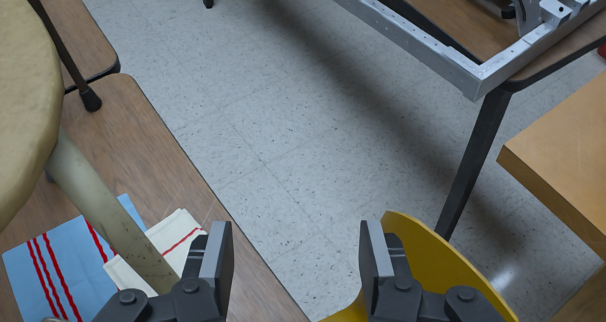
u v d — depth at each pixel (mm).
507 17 877
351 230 1559
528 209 1610
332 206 1612
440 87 1958
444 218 1315
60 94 269
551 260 1492
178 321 141
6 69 270
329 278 1458
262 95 1912
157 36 2131
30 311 609
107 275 648
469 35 977
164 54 2056
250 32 2148
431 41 885
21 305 614
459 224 1574
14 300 618
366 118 1848
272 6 2268
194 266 173
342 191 1648
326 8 2265
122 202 721
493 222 1579
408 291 154
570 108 859
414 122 1840
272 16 2221
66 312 612
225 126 1813
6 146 239
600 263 1481
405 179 1681
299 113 1857
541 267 1477
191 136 1782
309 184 1663
